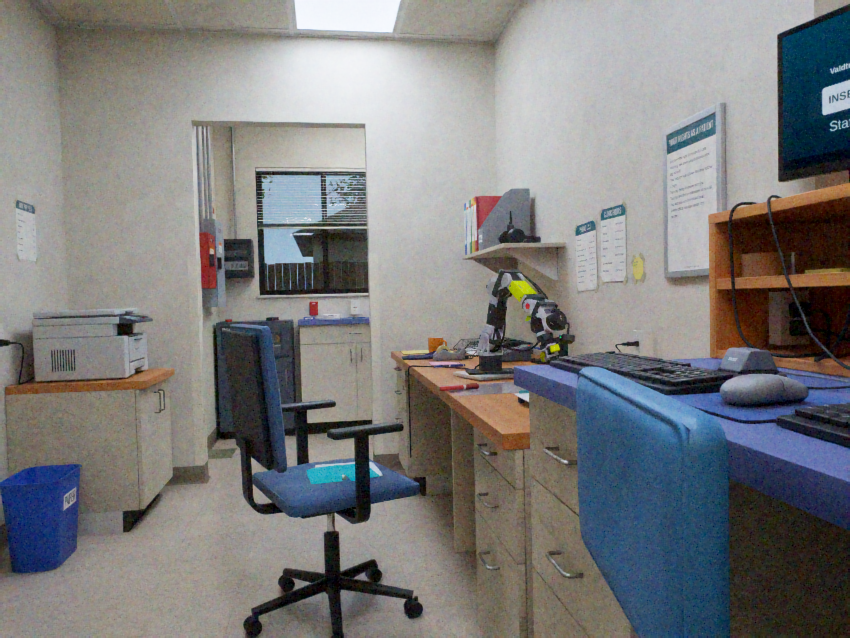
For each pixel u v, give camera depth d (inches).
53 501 103.67
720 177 70.59
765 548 38.16
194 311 151.88
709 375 37.51
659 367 42.45
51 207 140.09
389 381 159.59
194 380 152.32
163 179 150.07
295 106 154.23
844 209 48.08
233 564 104.96
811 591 38.72
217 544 113.85
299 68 154.12
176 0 134.63
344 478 84.73
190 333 151.88
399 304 159.43
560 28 117.15
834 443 24.41
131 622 86.59
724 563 15.59
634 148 91.10
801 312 44.69
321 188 219.29
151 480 127.02
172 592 95.30
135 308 137.34
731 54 69.24
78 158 147.11
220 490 146.70
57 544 104.82
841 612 39.08
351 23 147.31
